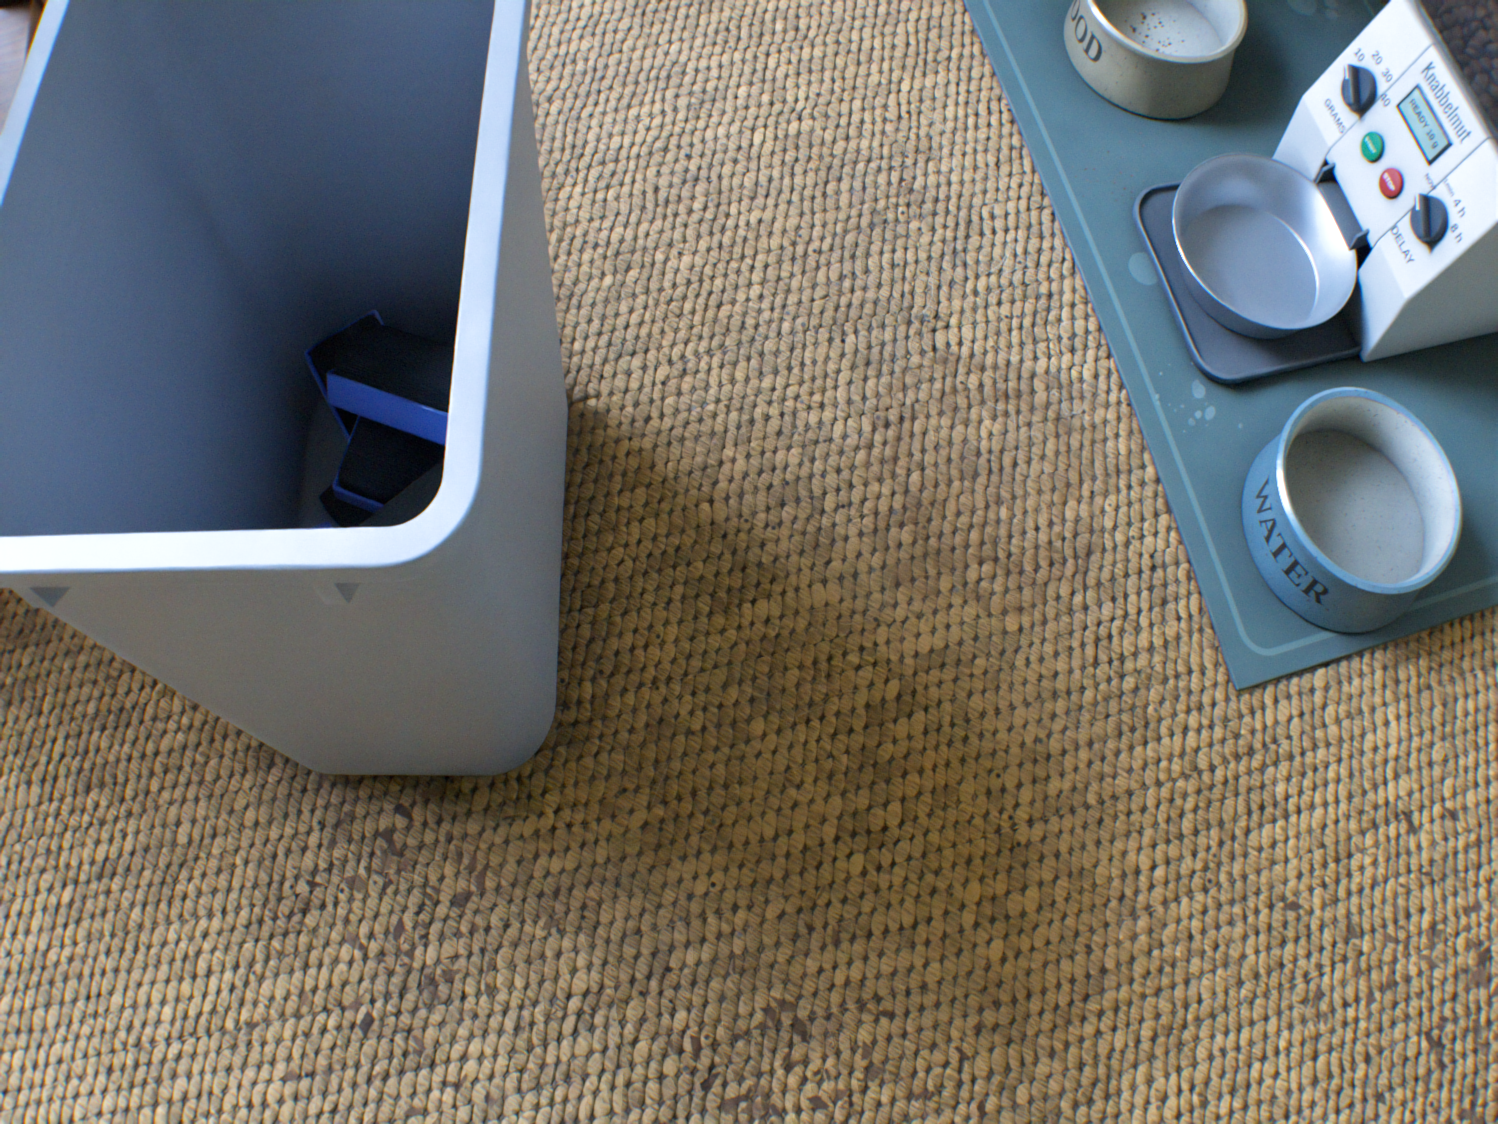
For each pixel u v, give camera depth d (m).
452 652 0.607
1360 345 0.981
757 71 1.093
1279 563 0.896
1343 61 0.934
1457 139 0.848
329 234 0.830
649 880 0.844
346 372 0.793
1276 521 0.888
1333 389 0.902
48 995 0.803
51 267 0.574
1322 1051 0.801
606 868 0.847
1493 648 0.907
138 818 0.851
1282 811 0.862
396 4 0.662
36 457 0.564
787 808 0.863
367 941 0.825
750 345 0.991
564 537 0.932
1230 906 0.838
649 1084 0.796
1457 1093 0.788
